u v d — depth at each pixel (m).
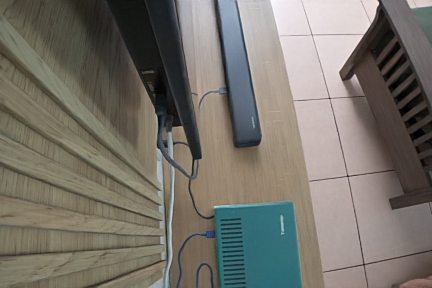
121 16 0.217
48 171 0.182
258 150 0.906
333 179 1.399
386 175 1.406
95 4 0.311
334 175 1.406
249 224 0.769
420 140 1.107
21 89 0.169
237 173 0.880
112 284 0.269
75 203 0.233
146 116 0.568
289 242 0.752
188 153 0.900
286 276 0.721
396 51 1.185
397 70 1.159
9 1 0.157
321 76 1.602
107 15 0.355
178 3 0.188
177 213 0.836
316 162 1.428
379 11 1.074
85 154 0.248
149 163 0.558
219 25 1.008
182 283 0.767
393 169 1.418
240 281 0.716
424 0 1.857
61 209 0.194
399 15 1.014
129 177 0.383
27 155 0.160
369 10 1.796
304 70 1.613
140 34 0.240
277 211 0.781
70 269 0.193
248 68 0.942
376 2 1.827
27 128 0.174
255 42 1.049
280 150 0.907
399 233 1.303
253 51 1.035
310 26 1.728
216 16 1.091
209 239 0.811
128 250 0.338
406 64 1.096
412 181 1.198
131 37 0.242
